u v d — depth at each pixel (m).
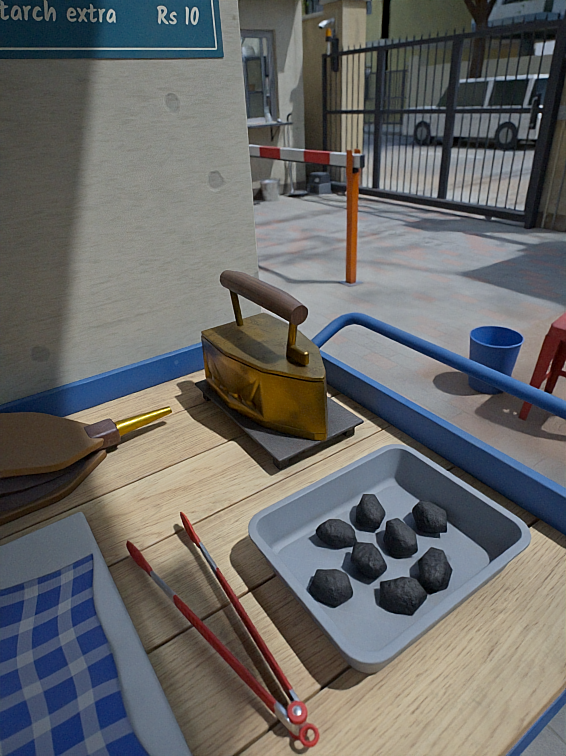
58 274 0.758
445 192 5.703
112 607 0.486
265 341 0.730
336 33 6.389
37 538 0.569
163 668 0.444
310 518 0.574
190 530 0.567
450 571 0.498
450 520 0.573
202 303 0.920
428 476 0.596
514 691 0.413
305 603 0.438
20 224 0.703
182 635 0.471
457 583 0.501
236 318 0.779
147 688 0.418
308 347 0.706
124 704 0.407
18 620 0.478
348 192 3.494
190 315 0.915
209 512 0.609
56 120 0.679
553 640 0.449
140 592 0.514
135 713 0.401
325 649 0.452
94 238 0.767
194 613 0.464
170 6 0.703
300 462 0.684
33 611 0.485
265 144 6.852
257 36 6.315
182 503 0.625
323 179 7.093
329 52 6.449
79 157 0.712
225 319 0.963
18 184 0.683
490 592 0.495
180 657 0.452
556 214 4.837
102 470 0.688
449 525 0.568
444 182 5.648
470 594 0.476
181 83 0.751
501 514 0.521
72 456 0.638
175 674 0.439
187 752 0.376
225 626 0.477
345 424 0.708
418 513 0.558
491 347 2.217
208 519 0.598
